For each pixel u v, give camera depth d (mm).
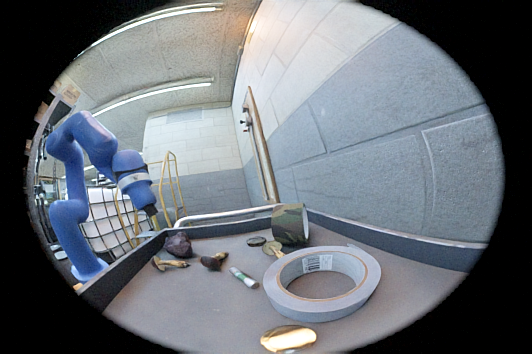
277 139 543
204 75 1055
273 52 318
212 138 1693
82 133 89
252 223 324
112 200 913
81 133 87
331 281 93
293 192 508
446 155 59
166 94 1191
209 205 1592
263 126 665
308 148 359
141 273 97
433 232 69
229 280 121
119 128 1448
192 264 161
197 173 1600
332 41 105
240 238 283
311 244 205
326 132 275
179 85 1067
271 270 103
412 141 106
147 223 1420
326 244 192
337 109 219
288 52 247
